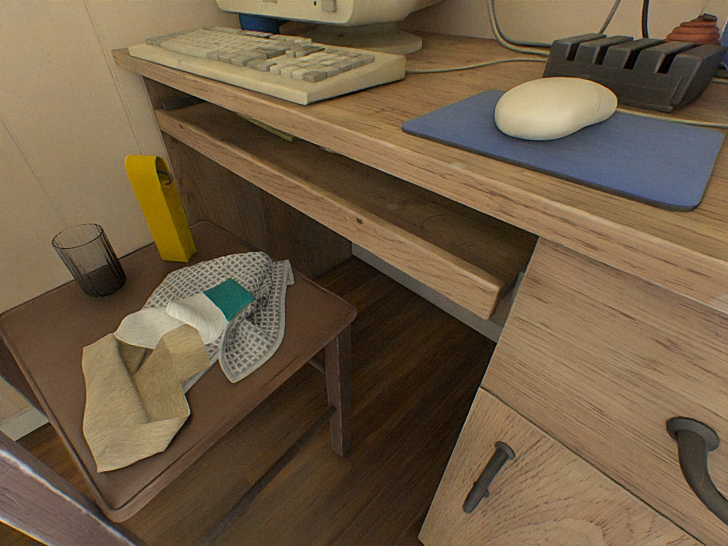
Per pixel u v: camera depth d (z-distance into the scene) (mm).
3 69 575
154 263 634
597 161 238
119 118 714
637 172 225
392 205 414
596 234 196
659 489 249
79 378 453
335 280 1301
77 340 499
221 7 611
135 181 537
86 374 453
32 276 736
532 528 380
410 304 1205
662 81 325
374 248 388
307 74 361
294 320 526
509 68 489
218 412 419
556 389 275
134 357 458
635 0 553
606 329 226
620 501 279
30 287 743
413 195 432
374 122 312
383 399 940
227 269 559
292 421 895
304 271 1256
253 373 458
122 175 766
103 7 623
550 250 229
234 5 581
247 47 474
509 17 683
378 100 366
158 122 704
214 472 804
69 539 316
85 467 375
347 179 466
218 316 485
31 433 874
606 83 357
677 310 192
